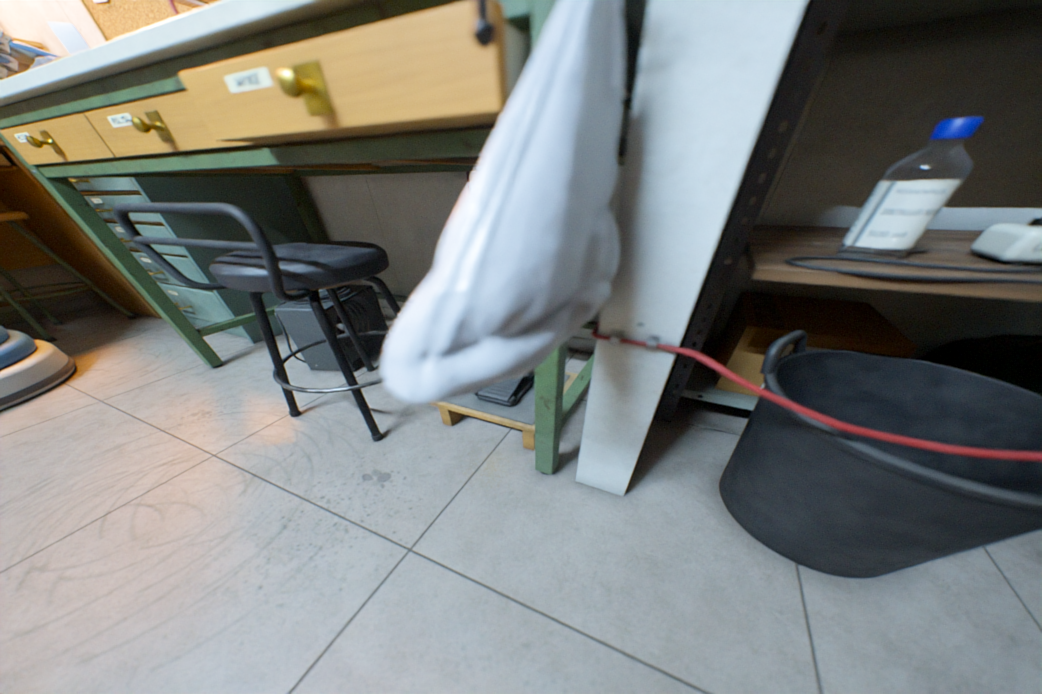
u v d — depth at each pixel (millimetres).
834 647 464
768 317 720
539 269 237
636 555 582
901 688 426
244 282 594
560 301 267
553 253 239
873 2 474
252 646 477
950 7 493
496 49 253
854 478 406
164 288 1387
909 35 557
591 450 629
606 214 310
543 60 208
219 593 540
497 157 217
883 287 390
